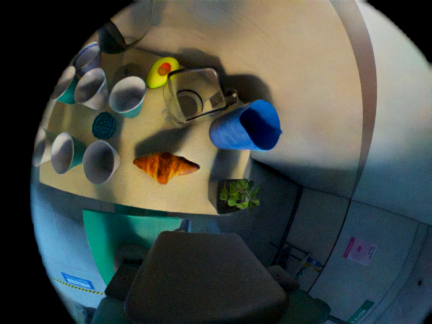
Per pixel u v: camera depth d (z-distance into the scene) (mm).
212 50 158
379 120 179
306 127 412
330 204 2062
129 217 234
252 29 97
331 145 460
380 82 86
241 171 441
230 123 215
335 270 1678
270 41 121
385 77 67
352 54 75
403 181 330
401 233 937
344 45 67
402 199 526
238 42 134
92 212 145
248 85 279
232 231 1517
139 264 216
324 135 411
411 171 223
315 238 2133
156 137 231
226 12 57
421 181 197
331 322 390
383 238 1196
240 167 434
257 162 1476
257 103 231
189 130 284
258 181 1629
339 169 704
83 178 108
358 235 1564
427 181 155
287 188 2214
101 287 354
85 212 125
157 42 95
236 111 222
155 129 223
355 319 908
